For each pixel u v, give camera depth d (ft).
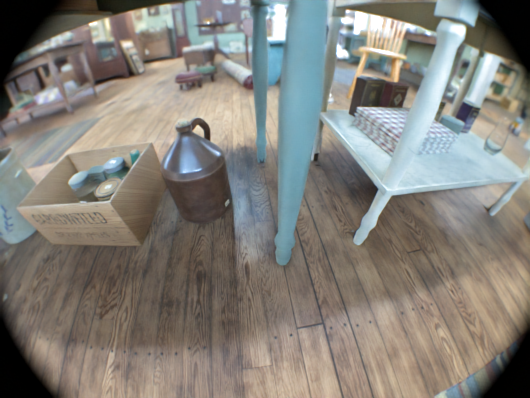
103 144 3.613
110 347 1.208
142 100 5.783
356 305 1.517
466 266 1.685
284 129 0.868
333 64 2.025
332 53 1.940
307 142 0.893
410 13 1.618
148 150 2.113
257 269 1.771
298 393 1.083
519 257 1.666
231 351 1.284
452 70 6.619
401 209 2.300
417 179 1.475
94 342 1.211
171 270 1.739
